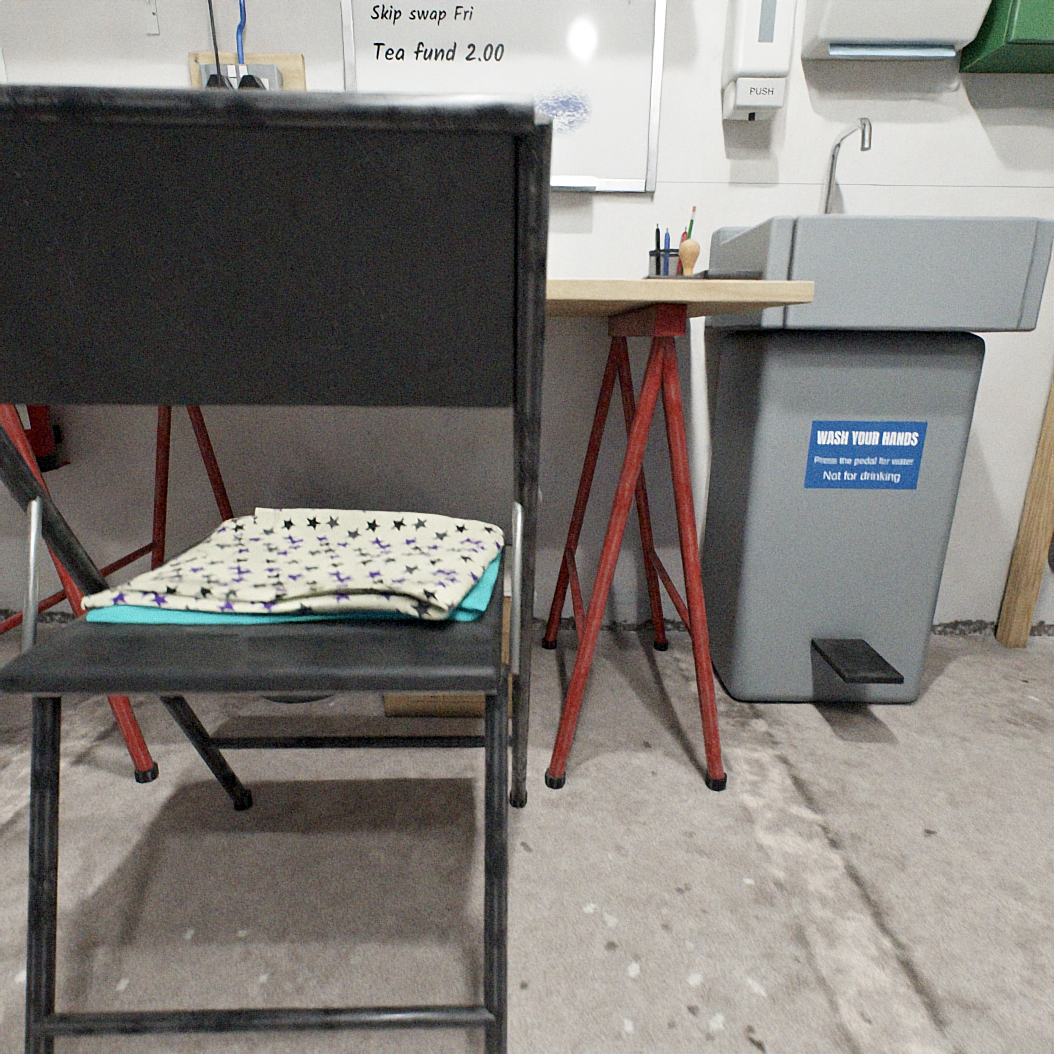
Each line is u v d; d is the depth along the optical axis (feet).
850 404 3.731
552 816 3.263
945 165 4.401
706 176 4.427
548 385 4.811
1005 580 5.205
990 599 5.250
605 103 4.275
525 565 2.039
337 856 2.996
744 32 3.930
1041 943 2.604
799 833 3.170
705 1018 2.301
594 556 5.170
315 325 1.459
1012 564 5.081
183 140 1.198
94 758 3.664
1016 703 4.339
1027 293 3.409
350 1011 1.782
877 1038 2.242
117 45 4.238
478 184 1.260
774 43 3.944
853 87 4.279
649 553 4.715
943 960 2.527
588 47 4.190
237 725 3.990
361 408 4.864
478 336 1.486
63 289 1.390
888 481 3.849
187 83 4.295
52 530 1.901
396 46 4.194
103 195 1.261
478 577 2.085
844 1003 2.359
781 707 4.258
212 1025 1.755
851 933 2.638
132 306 1.420
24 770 3.557
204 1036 2.222
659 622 4.949
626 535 5.121
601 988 2.402
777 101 4.010
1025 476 4.975
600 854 3.026
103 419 4.897
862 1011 2.331
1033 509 4.875
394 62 4.218
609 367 4.447
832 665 3.823
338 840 3.091
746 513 3.992
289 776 3.535
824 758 3.743
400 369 1.542
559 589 4.887
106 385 1.557
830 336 3.654
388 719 4.071
